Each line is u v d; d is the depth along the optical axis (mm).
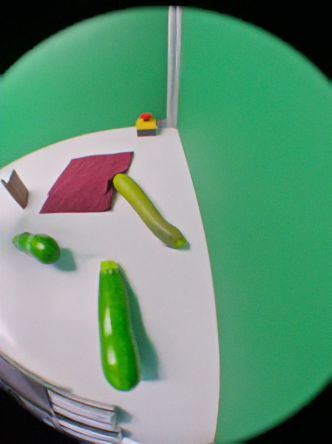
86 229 267
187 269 231
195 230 269
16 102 236
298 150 53
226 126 137
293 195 66
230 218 161
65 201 304
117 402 110
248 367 86
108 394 117
